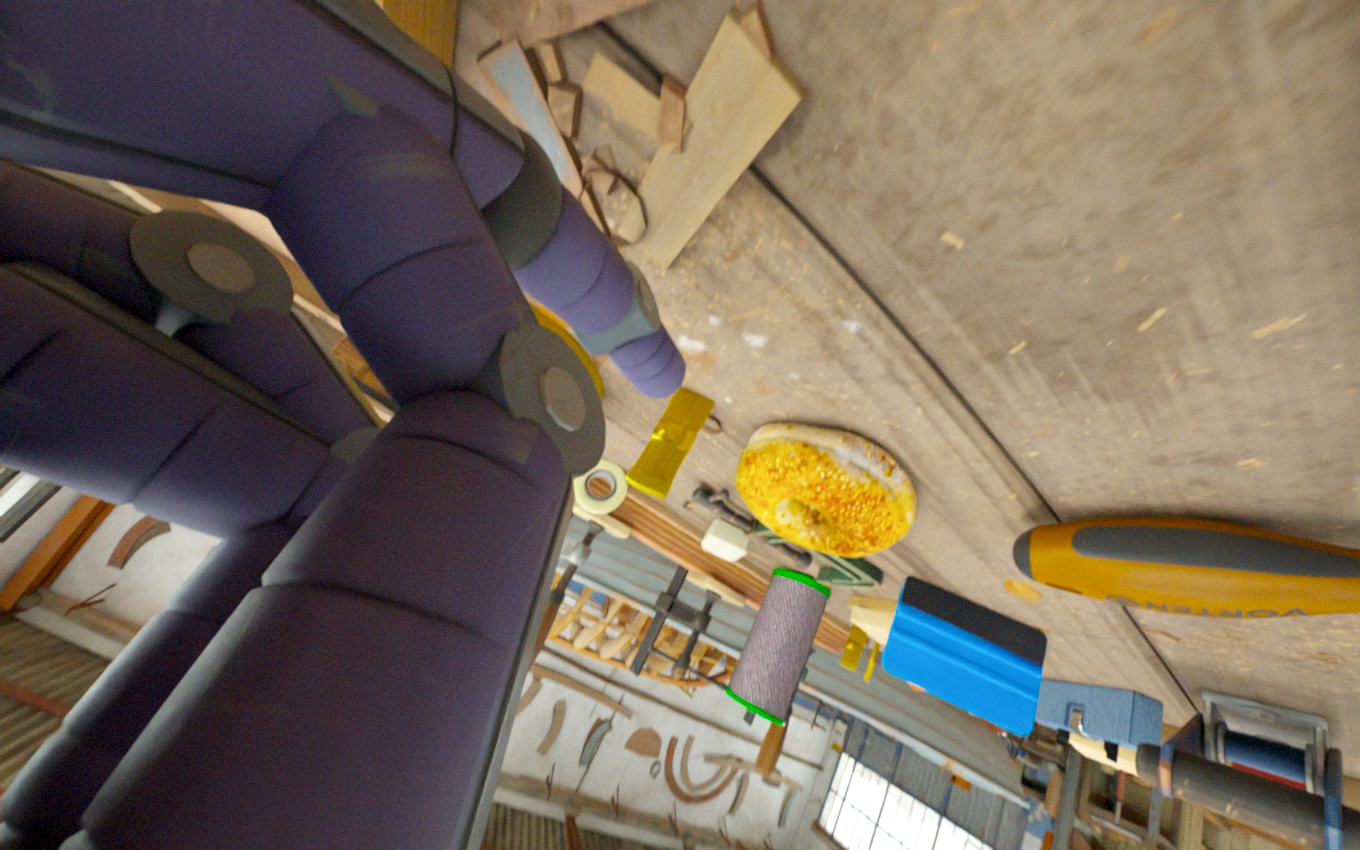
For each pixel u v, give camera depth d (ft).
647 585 7.257
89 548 15.329
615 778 24.122
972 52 0.175
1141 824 10.764
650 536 1.406
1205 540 0.304
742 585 1.540
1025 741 12.210
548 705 22.987
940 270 0.279
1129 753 0.905
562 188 0.209
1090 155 0.183
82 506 14.651
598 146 0.324
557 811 22.458
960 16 0.166
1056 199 0.207
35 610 14.310
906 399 0.411
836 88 0.216
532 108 0.308
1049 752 11.542
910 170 0.234
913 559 0.764
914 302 0.312
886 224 0.271
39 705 12.082
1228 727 0.659
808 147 0.252
